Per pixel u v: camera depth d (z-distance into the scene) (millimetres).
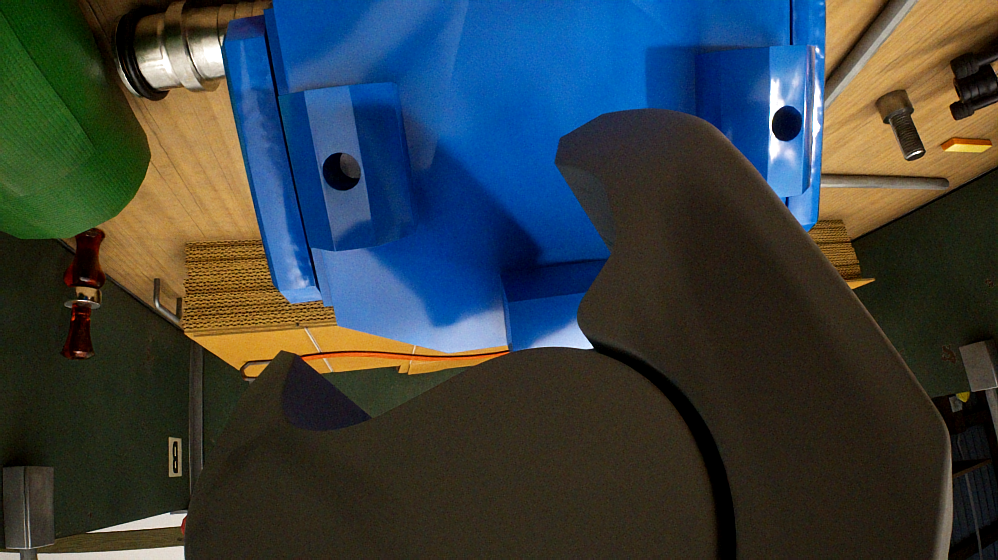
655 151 74
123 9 271
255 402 99
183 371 892
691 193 61
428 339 189
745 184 56
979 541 2456
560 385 50
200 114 372
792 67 144
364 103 139
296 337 606
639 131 85
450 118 167
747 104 151
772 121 164
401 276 181
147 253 583
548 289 164
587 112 170
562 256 184
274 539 58
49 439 466
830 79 428
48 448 462
